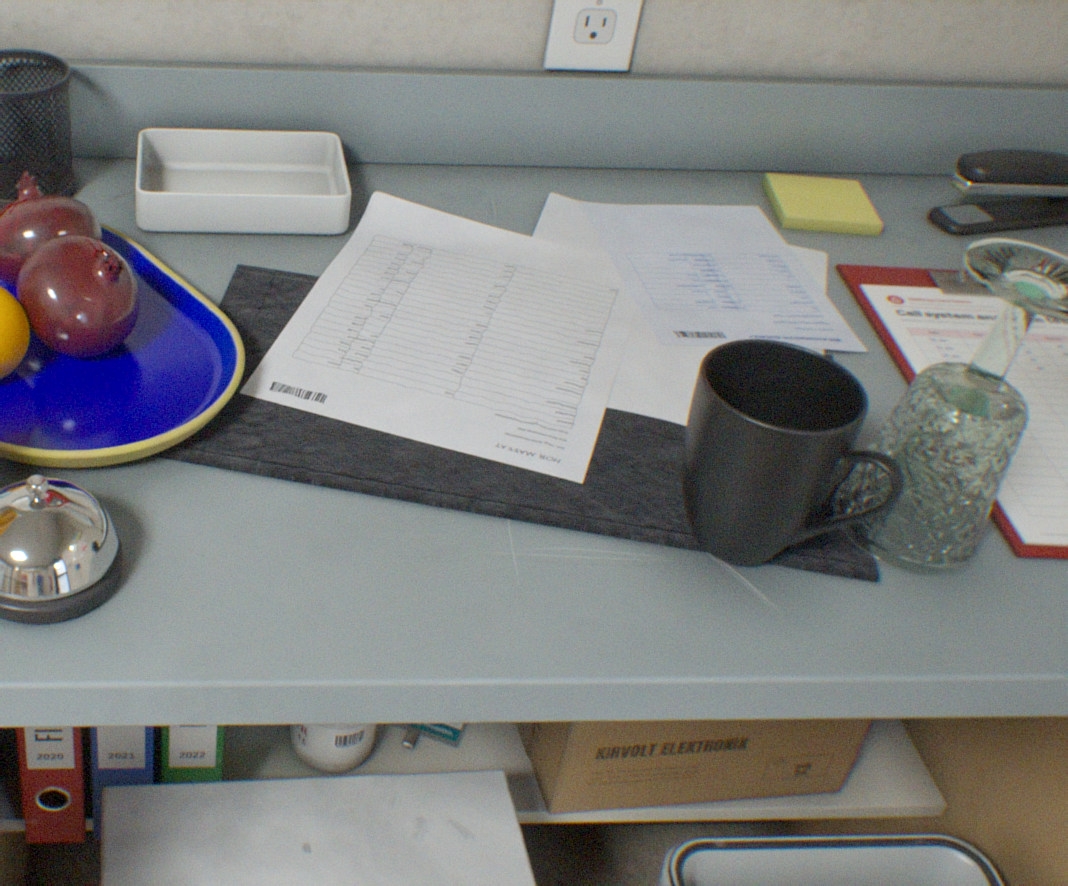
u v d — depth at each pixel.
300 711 0.686
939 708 0.712
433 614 0.717
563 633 0.711
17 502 0.697
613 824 1.698
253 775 1.342
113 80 1.085
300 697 0.680
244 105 1.104
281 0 1.072
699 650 0.706
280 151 1.110
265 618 0.708
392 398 0.864
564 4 1.079
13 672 0.670
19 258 0.888
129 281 0.860
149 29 1.080
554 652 0.699
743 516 0.714
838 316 0.979
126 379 0.854
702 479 0.721
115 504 0.775
